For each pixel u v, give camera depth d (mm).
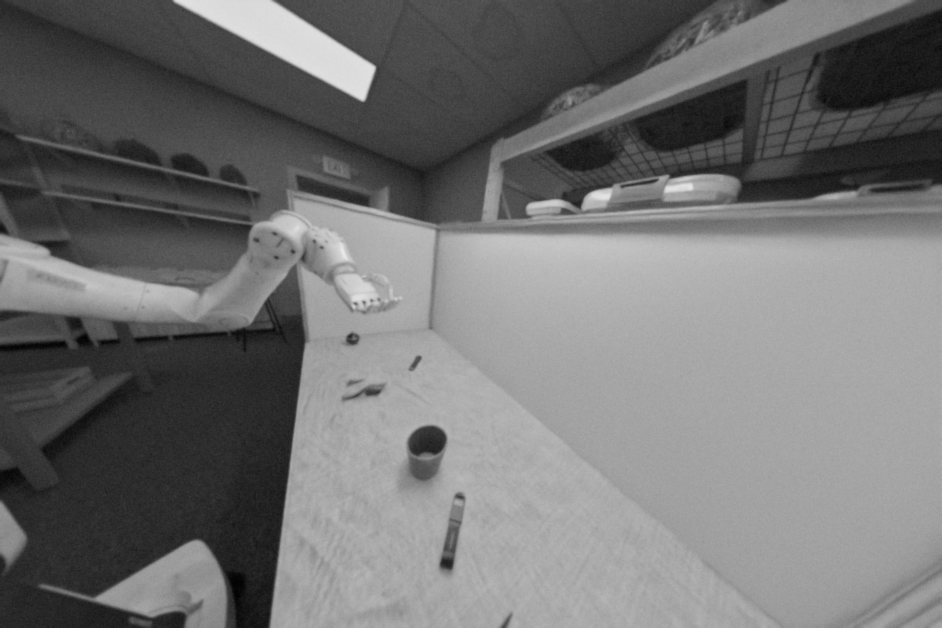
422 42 1317
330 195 6005
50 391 1116
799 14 387
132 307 412
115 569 777
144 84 1885
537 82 1475
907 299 275
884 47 445
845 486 318
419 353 1149
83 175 1854
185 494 1014
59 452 1101
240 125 2265
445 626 323
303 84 1864
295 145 2551
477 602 350
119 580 756
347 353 1039
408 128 2299
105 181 1922
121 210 2014
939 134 594
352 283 458
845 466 317
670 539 479
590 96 813
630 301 525
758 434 380
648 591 392
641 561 433
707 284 417
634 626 350
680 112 674
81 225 1921
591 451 633
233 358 2061
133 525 890
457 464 574
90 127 1806
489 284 966
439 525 441
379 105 1988
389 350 1131
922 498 276
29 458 901
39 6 1484
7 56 1550
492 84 1551
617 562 426
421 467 491
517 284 826
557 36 1165
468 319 1130
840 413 317
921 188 364
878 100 555
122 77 1818
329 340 1139
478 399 851
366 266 1163
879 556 301
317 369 882
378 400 762
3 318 862
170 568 577
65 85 1696
